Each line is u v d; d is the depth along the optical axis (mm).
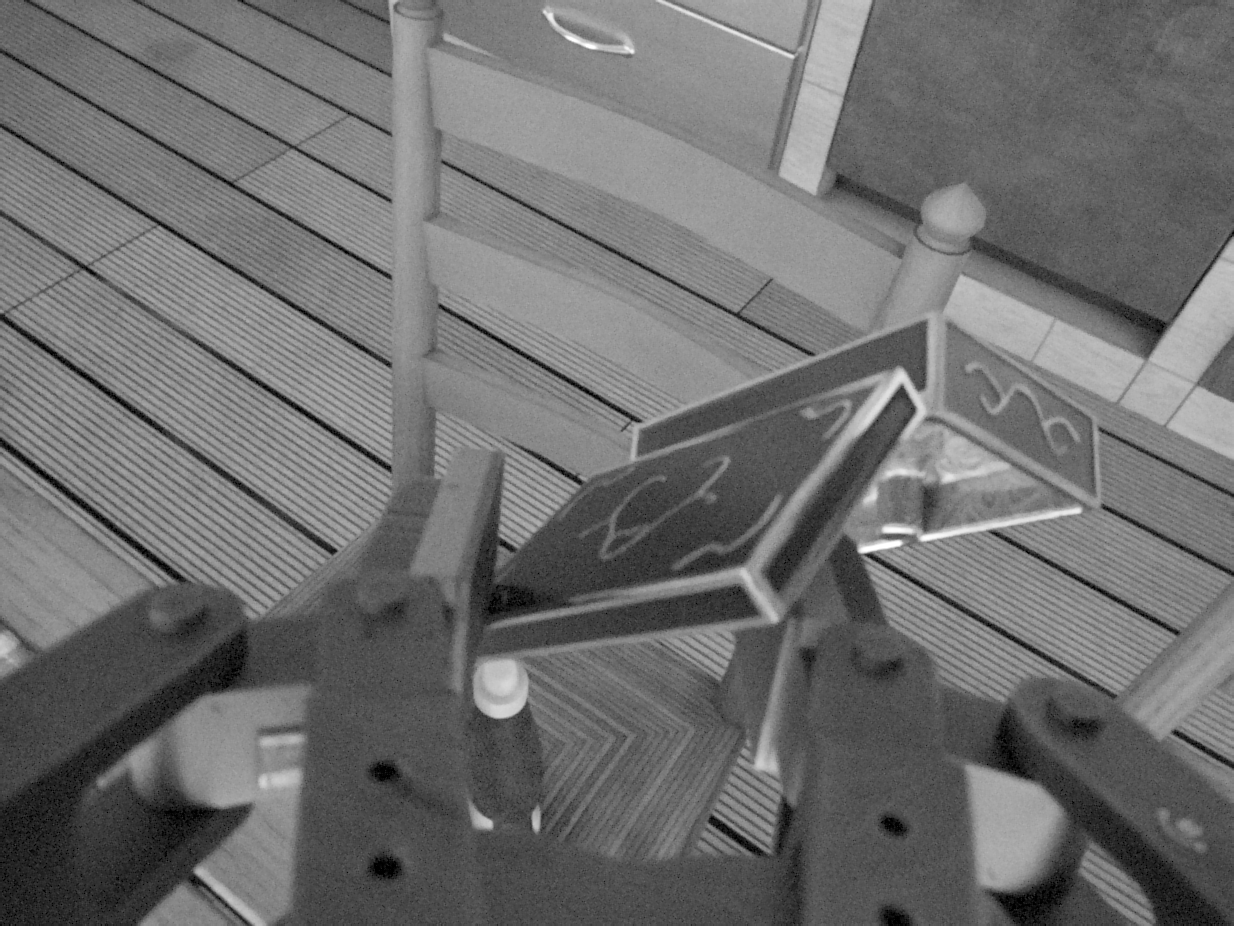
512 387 755
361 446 1521
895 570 1462
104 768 85
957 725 105
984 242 1743
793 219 544
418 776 76
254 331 1649
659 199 598
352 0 2320
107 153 1904
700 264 1842
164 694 89
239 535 1405
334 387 1590
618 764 768
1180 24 1306
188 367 1590
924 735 95
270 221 1824
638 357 675
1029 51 1432
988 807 101
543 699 796
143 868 95
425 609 104
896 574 1453
